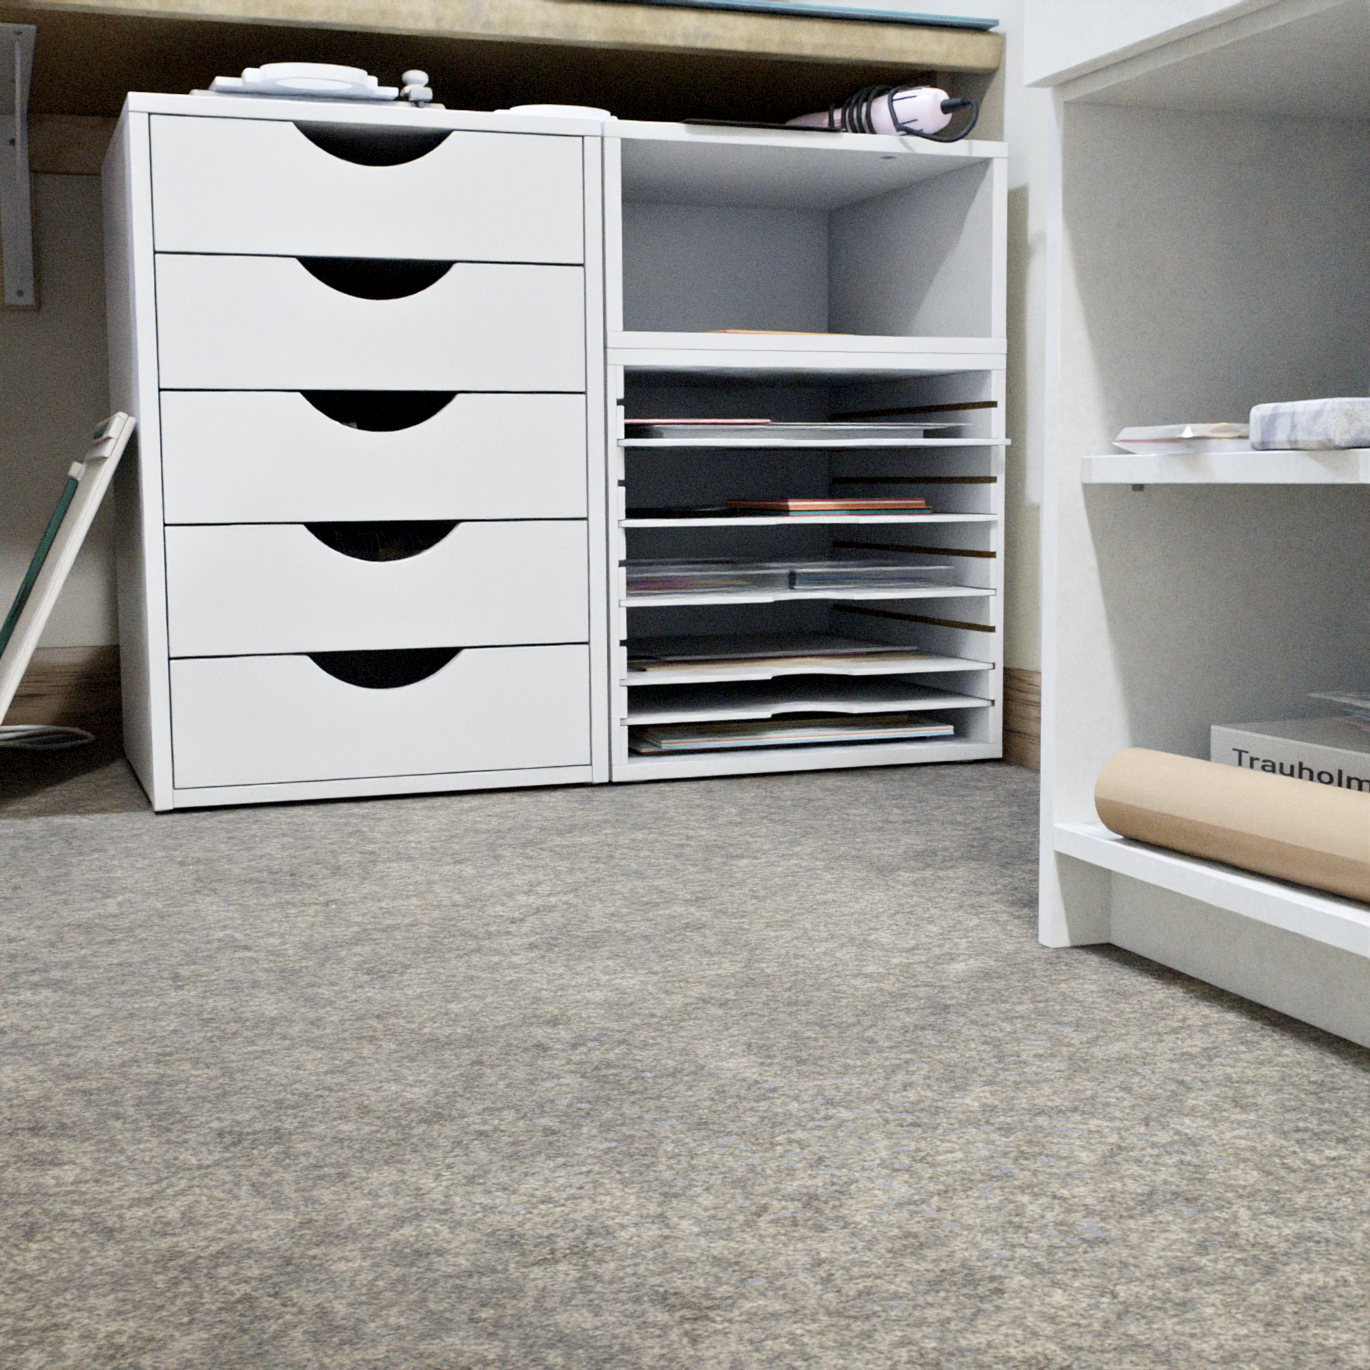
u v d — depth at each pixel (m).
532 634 1.763
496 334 1.725
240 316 1.650
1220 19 0.962
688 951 1.175
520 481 1.745
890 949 1.175
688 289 2.191
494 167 1.710
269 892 1.353
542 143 1.722
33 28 1.783
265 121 1.641
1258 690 1.206
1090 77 1.091
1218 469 1.019
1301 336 1.191
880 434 1.905
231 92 1.721
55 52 1.903
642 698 1.973
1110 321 1.145
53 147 2.217
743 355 1.803
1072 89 1.110
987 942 1.191
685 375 1.952
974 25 1.911
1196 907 1.099
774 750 1.892
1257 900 0.979
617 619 1.789
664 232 2.175
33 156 2.211
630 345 1.765
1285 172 1.175
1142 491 1.164
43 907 1.311
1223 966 1.077
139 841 1.549
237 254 1.655
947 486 1.990
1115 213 1.139
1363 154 1.193
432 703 1.738
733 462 2.230
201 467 1.651
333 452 1.687
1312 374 1.196
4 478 2.253
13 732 2.233
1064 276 1.132
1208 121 1.154
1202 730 1.195
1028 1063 0.945
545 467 1.752
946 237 1.968
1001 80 1.926
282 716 1.695
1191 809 1.032
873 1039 0.988
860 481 2.202
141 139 1.608
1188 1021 1.016
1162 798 1.055
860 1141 0.833
